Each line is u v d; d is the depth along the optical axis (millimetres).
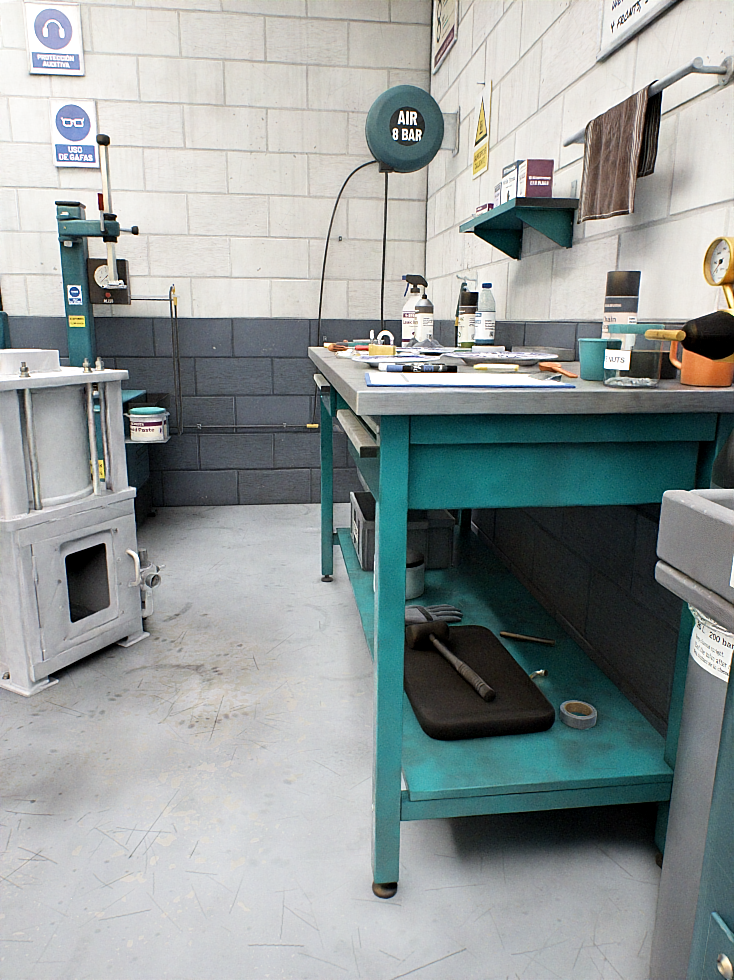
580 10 1781
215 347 3668
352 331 3735
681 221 1355
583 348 1210
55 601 1943
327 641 2247
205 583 2729
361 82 3463
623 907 1237
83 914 1211
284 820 1443
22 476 1828
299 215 3570
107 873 1301
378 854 1228
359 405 1012
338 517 3656
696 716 940
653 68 1444
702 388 1098
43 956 1131
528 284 2187
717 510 287
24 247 3449
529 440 1093
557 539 2005
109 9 3262
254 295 3632
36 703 1871
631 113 1373
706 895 330
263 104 3433
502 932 1184
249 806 1484
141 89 3353
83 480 2042
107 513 2067
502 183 1999
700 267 1297
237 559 3004
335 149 3519
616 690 1552
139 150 3413
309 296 3667
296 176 3526
